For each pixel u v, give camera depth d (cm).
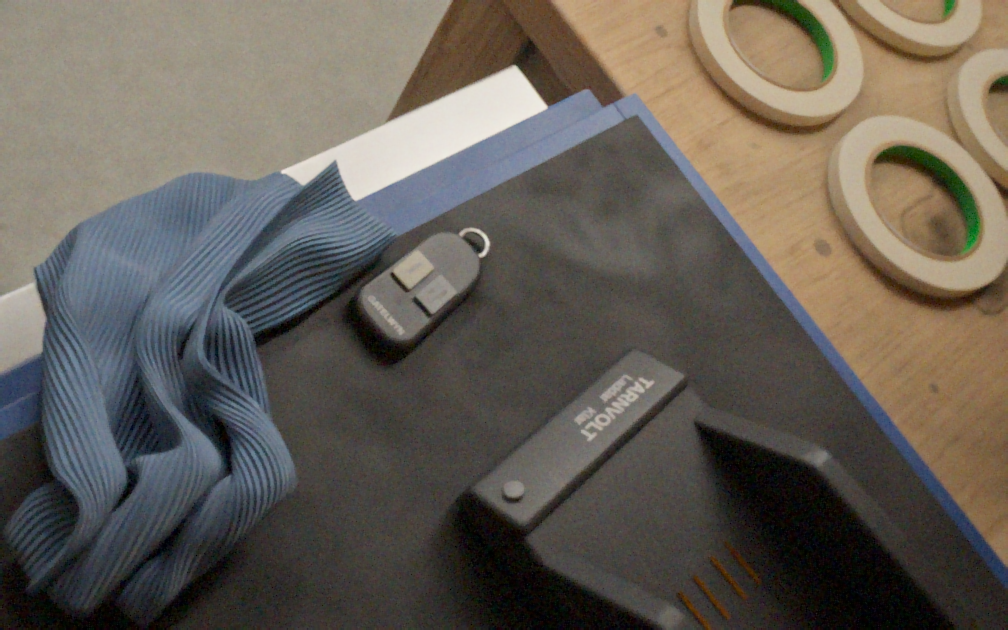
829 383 59.7
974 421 67.5
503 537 48.2
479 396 53.7
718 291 60.6
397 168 63.1
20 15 169.4
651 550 48.7
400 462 51.0
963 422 67.2
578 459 49.6
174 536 45.6
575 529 48.2
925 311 70.6
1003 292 73.2
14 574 44.4
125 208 57.2
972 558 56.9
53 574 41.4
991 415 68.1
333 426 51.0
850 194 72.0
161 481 43.2
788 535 50.8
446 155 64.5
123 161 162.3
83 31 171.1
